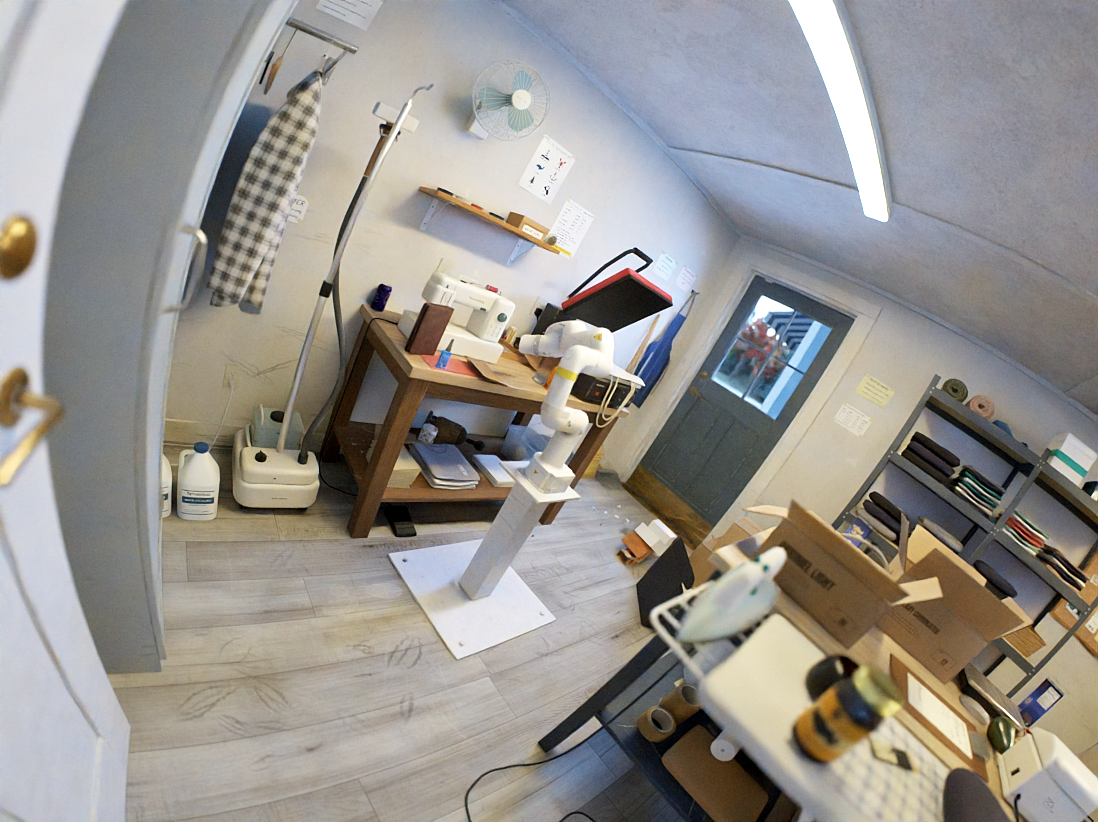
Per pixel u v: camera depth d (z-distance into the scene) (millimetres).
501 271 1992
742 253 2843
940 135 750
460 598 1573
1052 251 747
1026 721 588
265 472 1353
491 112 1438
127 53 243
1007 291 1138
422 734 1013
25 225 179
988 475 1641
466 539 1942
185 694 758
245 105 996
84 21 127
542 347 1486
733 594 544
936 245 1286
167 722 670
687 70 1211
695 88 1311
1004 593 1288
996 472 1608
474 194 1679
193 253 792
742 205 2297
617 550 2467
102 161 301
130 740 575
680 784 864
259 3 294
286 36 917
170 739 641
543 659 1482
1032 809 285
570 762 1108
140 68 264
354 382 1789
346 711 970
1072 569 1042
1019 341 1359
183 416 1475
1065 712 1002
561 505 2339
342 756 847
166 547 1083
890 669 664
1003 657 1373
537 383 1793
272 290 1443
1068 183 503
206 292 1290
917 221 1240
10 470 188
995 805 272
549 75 1483
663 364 3212
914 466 1665
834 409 2344
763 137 1410
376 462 1470
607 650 1665
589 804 984
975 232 1011
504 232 1872
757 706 447
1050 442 1383
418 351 1392
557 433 1373
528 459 2321
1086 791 219
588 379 1839
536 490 1371
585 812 954
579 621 1765
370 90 1193
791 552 797
